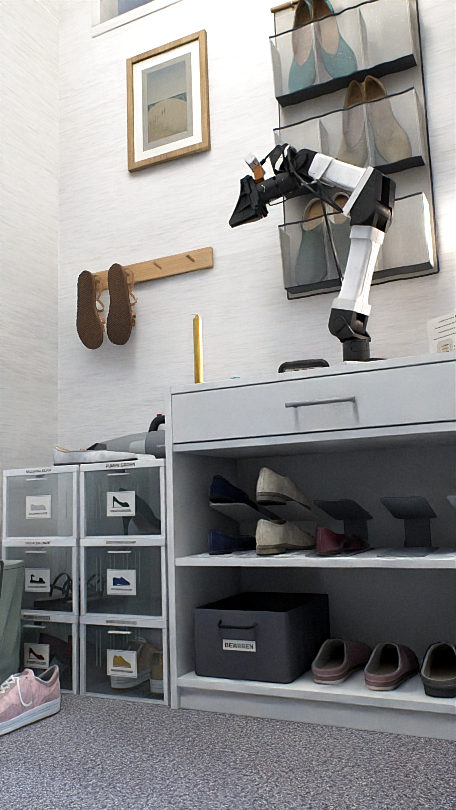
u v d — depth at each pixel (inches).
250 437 60.15
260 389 59.55
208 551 61.59
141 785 43.55
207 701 58.95
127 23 90.77
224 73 82.78
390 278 69.90
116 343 82.54
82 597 66.56
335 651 63.81
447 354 52.60
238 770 45.48
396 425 59.47
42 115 91.54
